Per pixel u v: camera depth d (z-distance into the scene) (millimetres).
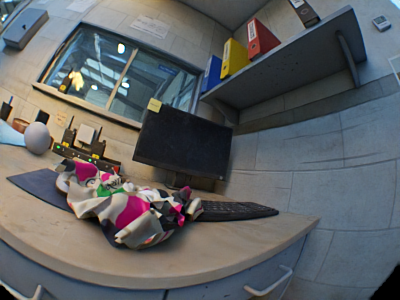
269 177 590
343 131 338
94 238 94
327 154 378
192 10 1244
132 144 748
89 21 729
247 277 130
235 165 827
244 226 242
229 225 246
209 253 128
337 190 289
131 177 636
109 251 85
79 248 67
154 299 72
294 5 356
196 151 719
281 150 586
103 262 65
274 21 856
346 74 349
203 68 1105
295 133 545
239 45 811
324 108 437
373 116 223
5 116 302
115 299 54
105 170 502
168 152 667
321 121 439
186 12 1192
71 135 491
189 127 738
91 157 486
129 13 898
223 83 743
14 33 324
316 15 266
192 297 89
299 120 544
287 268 149
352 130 302
